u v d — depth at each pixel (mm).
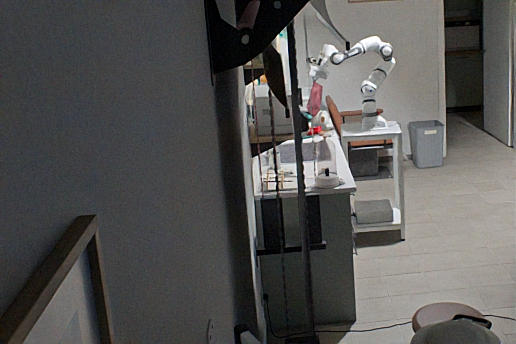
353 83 7218
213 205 1801
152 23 1103
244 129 3536
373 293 4545
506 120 7790
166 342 1020
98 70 750
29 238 516
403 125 7393
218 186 1970
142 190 931
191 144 1461
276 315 4142
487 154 7545
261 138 3904
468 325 1652
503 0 7577
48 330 513
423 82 7311
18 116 512
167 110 1185
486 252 5081
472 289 4533
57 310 536
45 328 507
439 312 3196
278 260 4062
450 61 9362
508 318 4152
